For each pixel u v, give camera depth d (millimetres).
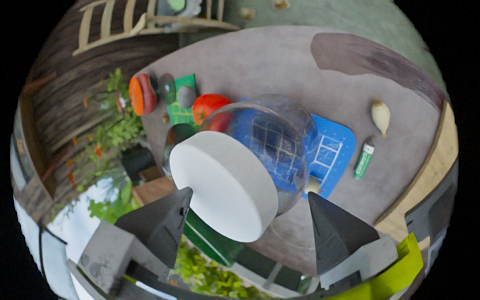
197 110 189
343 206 173
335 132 138
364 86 92
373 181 126
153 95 300
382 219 118
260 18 609
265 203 69
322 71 116
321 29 86
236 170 64
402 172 88
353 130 124
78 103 507
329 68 109
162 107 353
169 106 323
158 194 414
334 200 180
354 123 120
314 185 167
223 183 68
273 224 304
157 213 64
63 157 476
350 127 125
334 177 163
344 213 62
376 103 80
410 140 68
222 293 410
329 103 130
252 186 65
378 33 213
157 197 405
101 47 453
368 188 134
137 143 924
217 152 68
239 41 150
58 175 448
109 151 867
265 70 156
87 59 408
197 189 92
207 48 182
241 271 439
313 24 463
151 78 288
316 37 96
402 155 83
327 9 333
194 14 448
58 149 433
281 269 471
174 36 919
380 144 104
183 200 82
